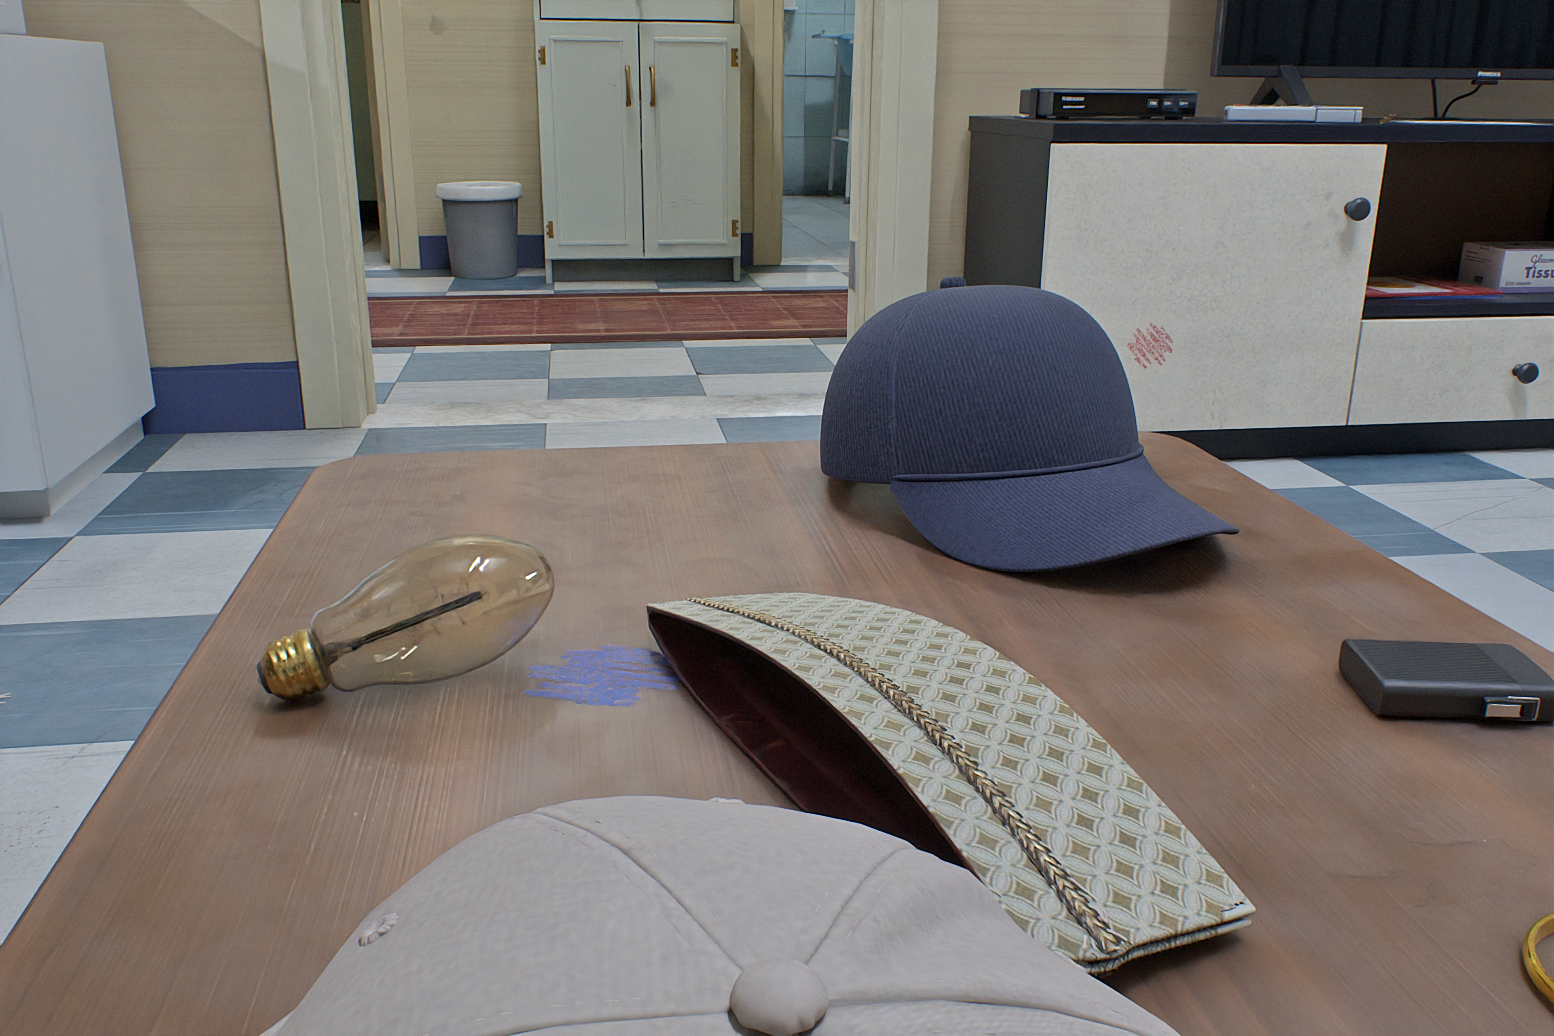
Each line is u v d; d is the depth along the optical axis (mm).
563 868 214
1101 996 208
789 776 469
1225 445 2102
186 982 364
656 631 572
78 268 1867
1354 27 2105
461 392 2520
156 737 499
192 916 392
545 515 758
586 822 231
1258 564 690
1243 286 1969
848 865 221
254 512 1810
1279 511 777
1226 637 598
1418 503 1895
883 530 738
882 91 2220
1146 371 1988
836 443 769
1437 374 2065
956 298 740
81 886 406
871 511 770
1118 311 1951
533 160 4122
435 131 4051
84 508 1821
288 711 520
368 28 4082
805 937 200
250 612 616
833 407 776
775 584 657
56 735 1192
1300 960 377
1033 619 616
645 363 2795
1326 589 657
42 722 1215
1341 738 506
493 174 4116
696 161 3825
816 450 898
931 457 713
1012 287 753
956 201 2301
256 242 2145
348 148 2194
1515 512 1858
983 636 597
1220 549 712
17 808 1072
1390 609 632
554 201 3799
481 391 2529
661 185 3831
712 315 3364
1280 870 420
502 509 768
